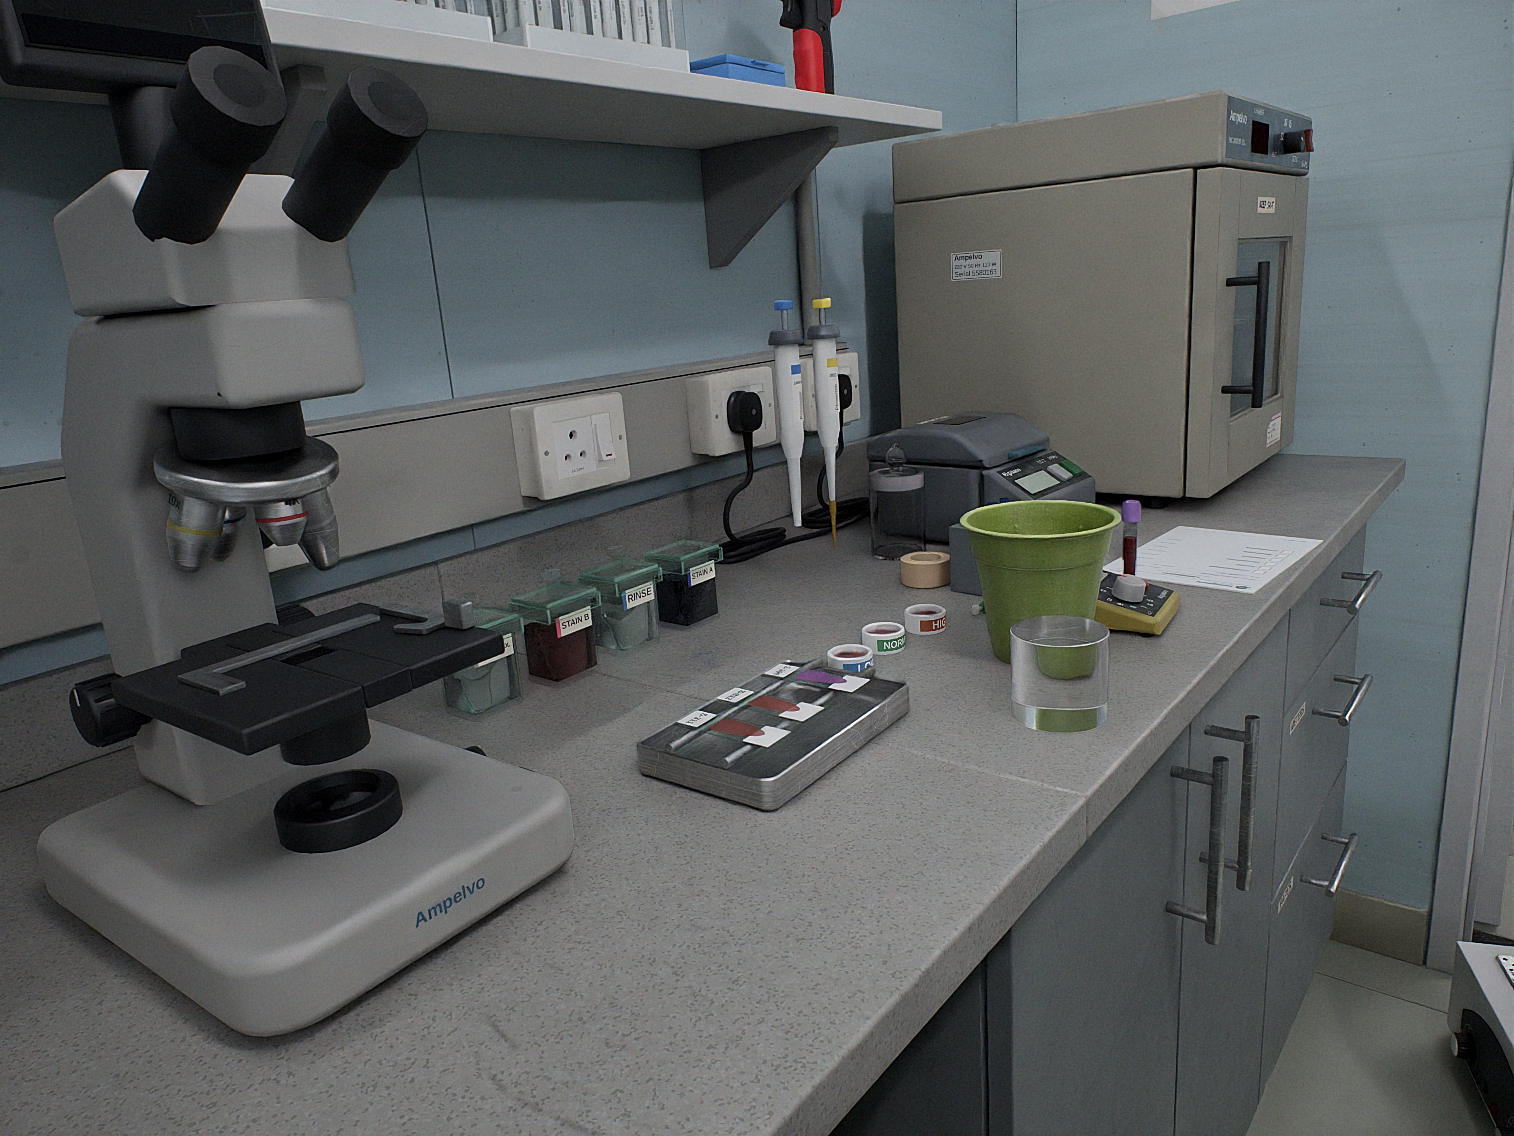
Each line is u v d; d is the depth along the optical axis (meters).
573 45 0.853
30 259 0.705
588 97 0.831
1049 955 0.690
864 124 1.091
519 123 0.928
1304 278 1.578
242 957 0.430
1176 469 1.221
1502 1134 1.299
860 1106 0.755
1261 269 1.143
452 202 0.952
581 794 0.647
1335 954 1.755
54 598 0.693
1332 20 1.477
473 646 0.511
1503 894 1.880
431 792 0.561
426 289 0.941
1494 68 1.380
